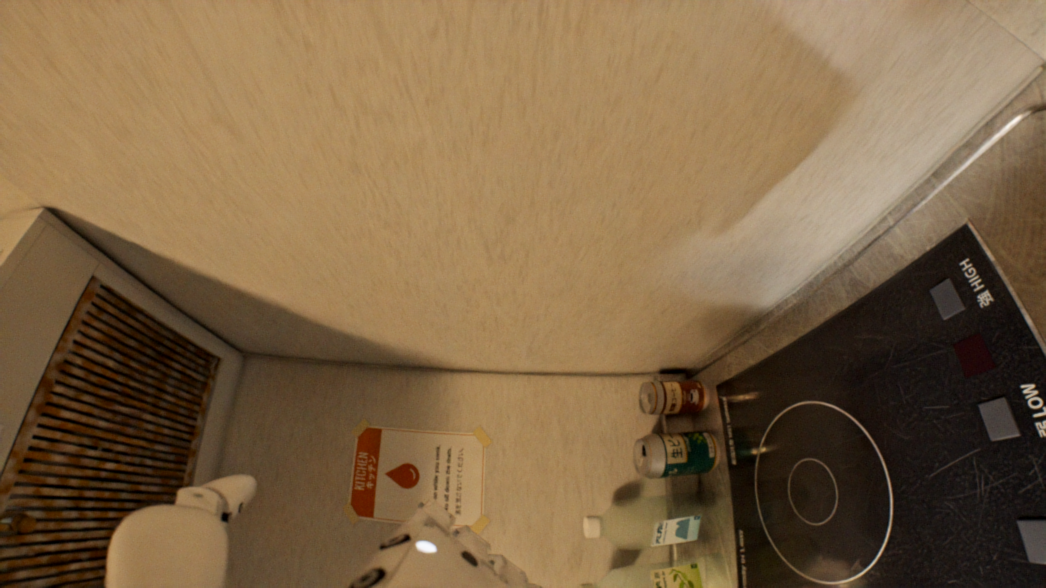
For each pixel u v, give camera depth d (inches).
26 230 7.07
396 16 5.23
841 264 10.90
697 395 20.01
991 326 5.39
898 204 8.33
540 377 23.35
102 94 5.15
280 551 16.41
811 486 11.19
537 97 6.92
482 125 7.56
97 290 10.40
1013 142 4.63
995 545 4.39
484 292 14.28
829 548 9.50
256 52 5.37
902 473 7.45
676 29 5.37
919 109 5.59
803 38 5.00
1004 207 5.05
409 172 8.75
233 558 15.62
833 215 9.42
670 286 13.72
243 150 7.53
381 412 21.35
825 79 5.65
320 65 5.91
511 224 10.65
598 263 12.42
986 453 5.13
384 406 21.55
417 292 14.29
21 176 6.47
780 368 14.15
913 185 7.62
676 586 14.51
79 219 8.76
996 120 4.93
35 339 7.55
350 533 17.63
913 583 6.07
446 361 21.84
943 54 4.34
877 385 8.97
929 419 6.90
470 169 8.73
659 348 19.79
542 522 19.03
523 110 7.22
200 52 5.05
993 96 4.68
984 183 5.49
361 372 22.44
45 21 3.45
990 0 3.31
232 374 20.43
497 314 16.00
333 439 20.18
